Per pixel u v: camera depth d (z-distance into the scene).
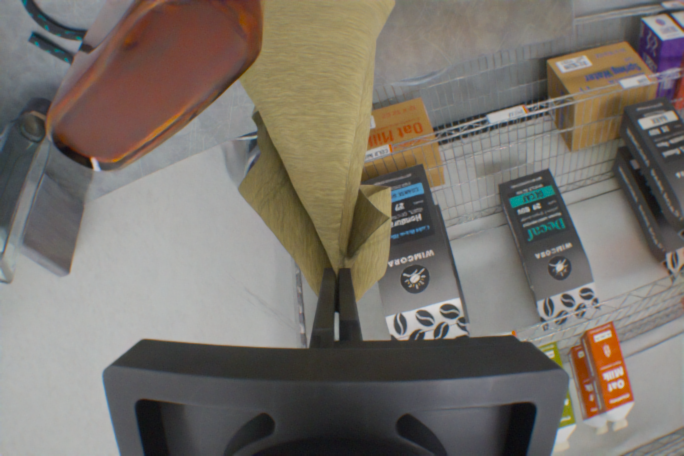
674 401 0.887
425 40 0.353
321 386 0.078
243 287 0.908
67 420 0.380
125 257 0.576
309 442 0.077
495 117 1.055
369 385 0.078
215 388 0.079
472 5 0.322
